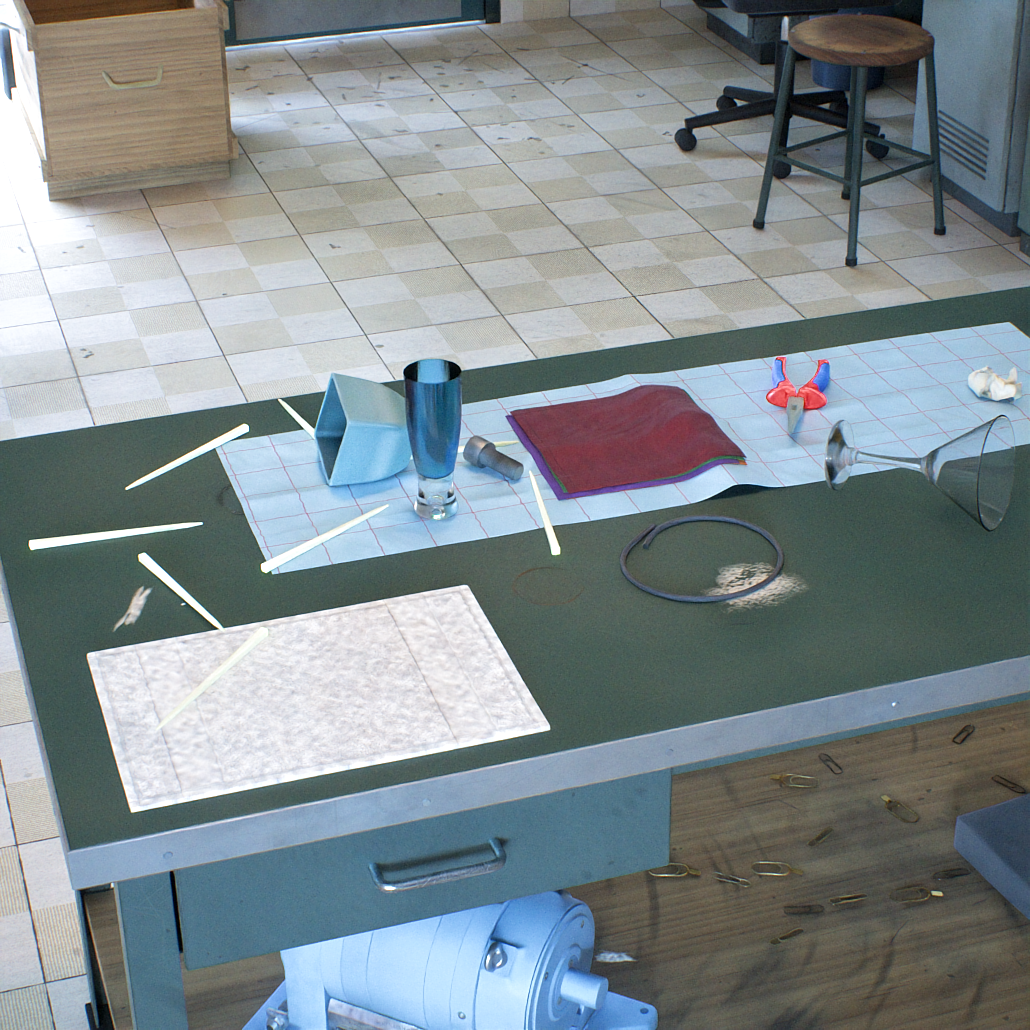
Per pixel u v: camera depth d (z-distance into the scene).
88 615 2.014
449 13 6.493
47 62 5.020
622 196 5.216
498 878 1.892
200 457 2.295
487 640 1.960
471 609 2.008
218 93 5.189
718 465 2.233
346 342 4.477
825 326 2.578
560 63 6.179
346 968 2.230
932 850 2.649
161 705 1.873
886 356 2.499
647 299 4.658
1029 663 1.937
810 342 2.538
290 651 1.947
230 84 6.044
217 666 1.927
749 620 1.993
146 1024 1.864
